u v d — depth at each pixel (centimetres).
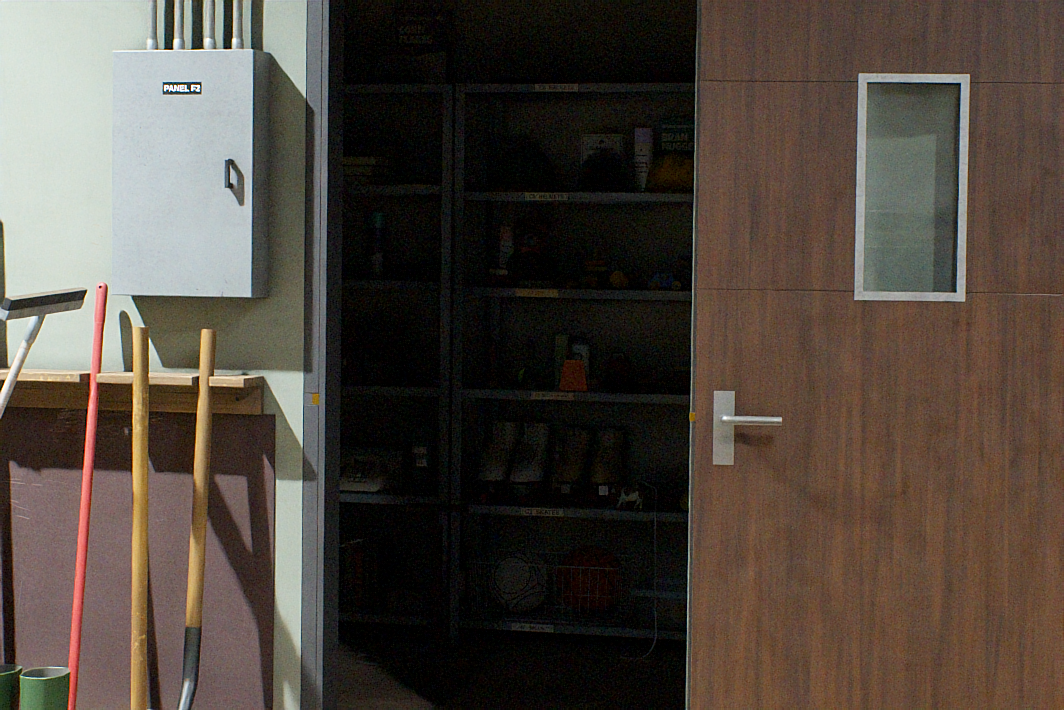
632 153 896.9
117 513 611.6
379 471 891.0
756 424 539.0
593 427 888.2
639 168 885.5
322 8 593.0
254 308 600.3
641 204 896.7
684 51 890.4
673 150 882.7
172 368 606.7
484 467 878.4
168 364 606.9
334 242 599.8
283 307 598.3
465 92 864.1
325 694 601.3
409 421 923.4
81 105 610.6
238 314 601.5
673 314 895.0
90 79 609.7
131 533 610.8
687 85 842.9
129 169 596.2
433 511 922.2
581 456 876.5
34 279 615.7
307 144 595.1
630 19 895.2
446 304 868.5
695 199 570.3
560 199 855.9
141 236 596.0
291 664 601.2
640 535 901.3
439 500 871.9
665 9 891.7
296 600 600.2
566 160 903.5
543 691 787.3
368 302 926.0
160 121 593.6
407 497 875.2
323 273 595.3
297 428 598.5
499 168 872.8
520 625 865.4
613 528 903.9
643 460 899.9
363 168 881.6
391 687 790.9
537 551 904.6
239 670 604.4
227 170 586.4
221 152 589.7
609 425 902.9
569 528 908.3
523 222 894.0
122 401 608.4
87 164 610.8
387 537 927.4
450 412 871.3
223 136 589.4
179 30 598.1
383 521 927.6
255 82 588.1
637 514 853.1
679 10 890.3
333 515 603.7
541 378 909.1
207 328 603.8
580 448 879.4
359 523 930.2
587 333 903.8
